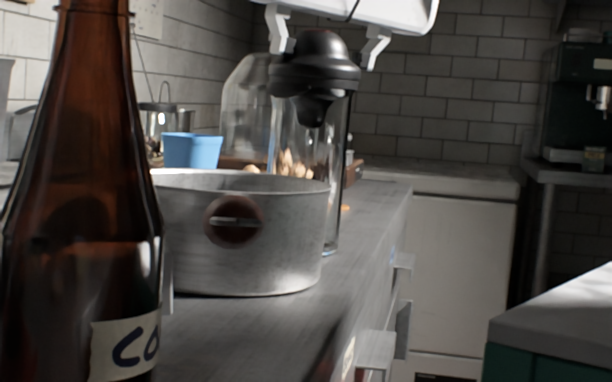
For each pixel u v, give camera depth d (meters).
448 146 2.876
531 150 2.809
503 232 2.270
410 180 2.290
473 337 2.317
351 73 0.747
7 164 0.825
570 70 2.302
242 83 2.883
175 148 1.003
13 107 1.396
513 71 2.812
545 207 2.269
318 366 0.470
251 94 2.967
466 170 2.572
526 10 2.782
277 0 0.717
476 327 2.312
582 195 2.822
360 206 1.169
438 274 2.312
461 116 2.857
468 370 2.330
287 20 2.915
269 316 0.551
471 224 2.281
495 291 2.292
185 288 0.590
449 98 2.859
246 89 2.936
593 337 0.484
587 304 0.568
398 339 1.564
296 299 0.603
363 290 0.714
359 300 0.686
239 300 0.589
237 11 2.707
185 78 2.263
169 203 0.585
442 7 2.825
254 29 2.938
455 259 2.299
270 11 0.735
